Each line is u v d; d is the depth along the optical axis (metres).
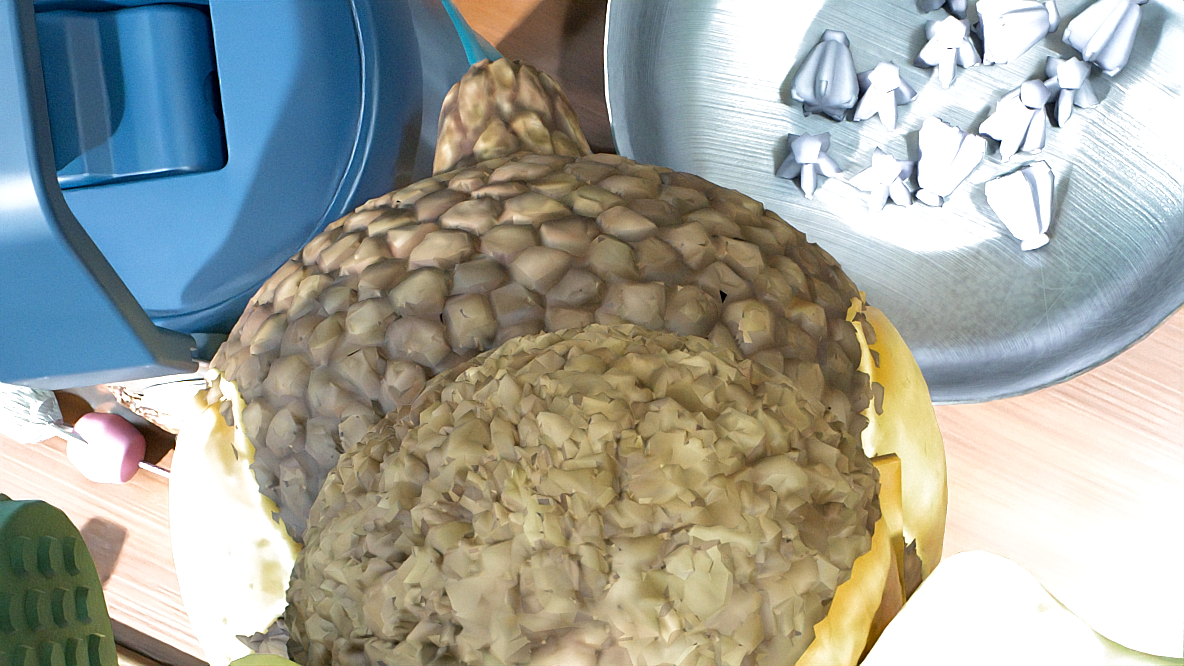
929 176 0.353
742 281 0.145
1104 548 0.372
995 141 0.357
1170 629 0.372
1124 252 0.350
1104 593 0.373
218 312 0.193
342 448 0.137
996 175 0.358
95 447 0.372
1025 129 0.344
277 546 0.138
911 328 0.356
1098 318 0.346
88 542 0.391
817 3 0.357
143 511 0.389
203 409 0.150
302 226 0.194
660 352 0.123
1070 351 0.341
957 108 0.357
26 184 0.148
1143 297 0.340
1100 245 0.352
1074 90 0.341
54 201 0.150
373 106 0.190
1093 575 0.373
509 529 0.110
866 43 0.357
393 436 0.121
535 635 0.110
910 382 0.154
